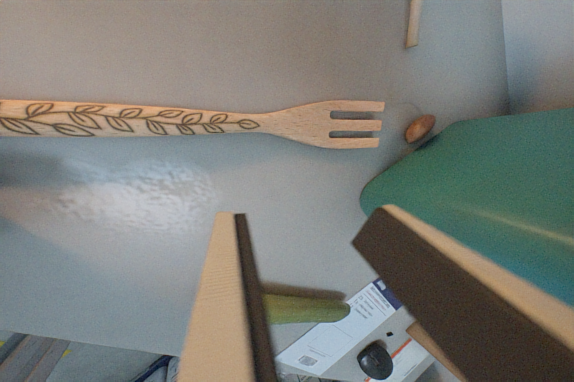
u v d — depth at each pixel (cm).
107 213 13.3
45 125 9.9
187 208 15.3
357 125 17.9
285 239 20.2
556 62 22.2
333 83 16.7
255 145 15.8
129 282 15.4
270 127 14.9
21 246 12.1
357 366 37.1
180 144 13.7
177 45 11.9
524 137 16.4
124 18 10.7
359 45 16.5
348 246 24.5
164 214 14.8
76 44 10.3
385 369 34.3
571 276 9.3
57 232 12.6
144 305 16.5
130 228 14.2
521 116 18.9
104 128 10.8
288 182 18.1
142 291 16.1
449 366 33.6
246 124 14.0
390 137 21.3
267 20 13.3
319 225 21.4
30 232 12.1
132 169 13.1
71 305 14.3
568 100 24.1
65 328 14.7
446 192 15.4
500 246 11.5
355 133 19.3
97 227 13.4
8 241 11.8
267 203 18.0
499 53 23.8
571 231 9.7
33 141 10.9
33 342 21.3
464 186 15.0
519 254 10.8
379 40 17.1
